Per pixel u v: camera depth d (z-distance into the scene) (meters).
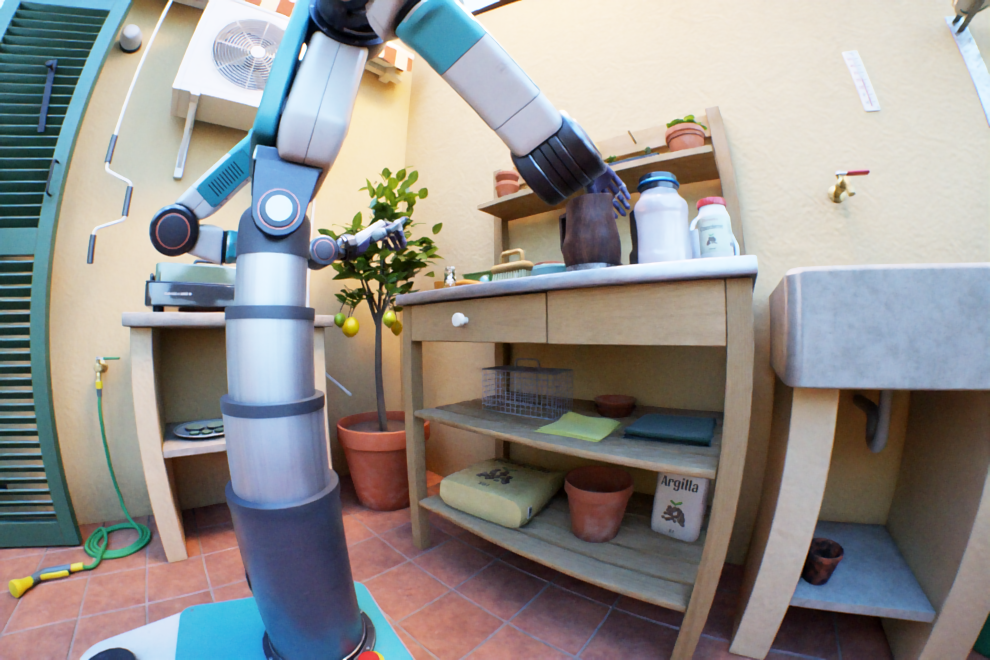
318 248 0.676
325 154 0.358
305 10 0.294
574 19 1.106
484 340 0.812
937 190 0.398
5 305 0.458
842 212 0.603
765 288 0.772
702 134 0.757
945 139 0.354
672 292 0.532
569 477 0.855
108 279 0.819
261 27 0.970
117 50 0.656
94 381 0.777
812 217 0.665
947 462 0.298
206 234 0.505
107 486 0.769
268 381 0.350
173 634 0.307
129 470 0.851
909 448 0.451
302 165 0.361
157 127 0.884
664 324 0.542
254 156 0.324
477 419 0.913
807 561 0.445
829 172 0.613
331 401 1.575
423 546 1.018
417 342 1.025
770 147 0.720
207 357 1.140
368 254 1.313
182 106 0.860
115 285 0.843
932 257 0.432
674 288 0.529
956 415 0.293
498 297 0.783
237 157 0.490
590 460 1.140
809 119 0.623
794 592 0.421
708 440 0.588
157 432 0.718
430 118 1.732
